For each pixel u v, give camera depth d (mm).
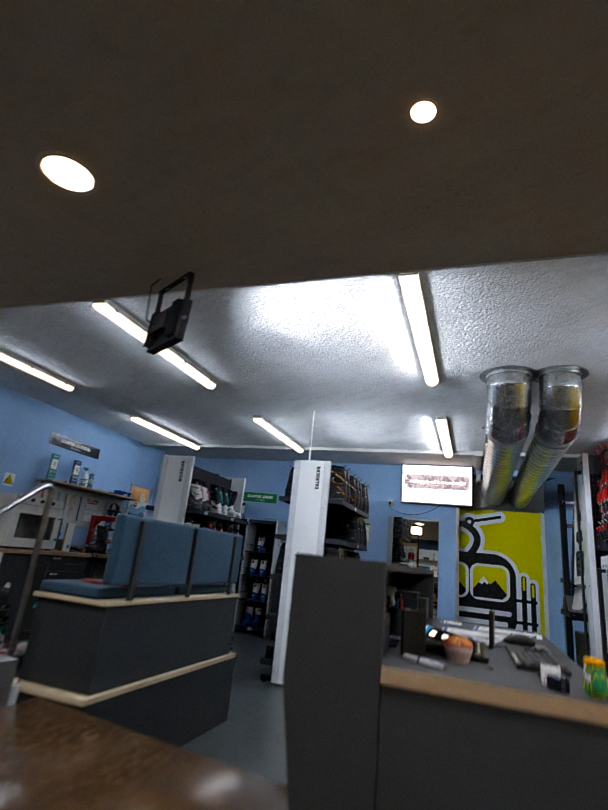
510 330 3108
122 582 2424
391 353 3625
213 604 3251
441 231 1915
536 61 1256
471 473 6975
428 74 1318
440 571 6810
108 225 2098
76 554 5701
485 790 1057
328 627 1263
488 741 1082
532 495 6020
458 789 1072
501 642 1858
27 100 1530
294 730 1212
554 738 1048
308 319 3247
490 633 1698
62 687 2256
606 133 1432
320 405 5011
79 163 1759
